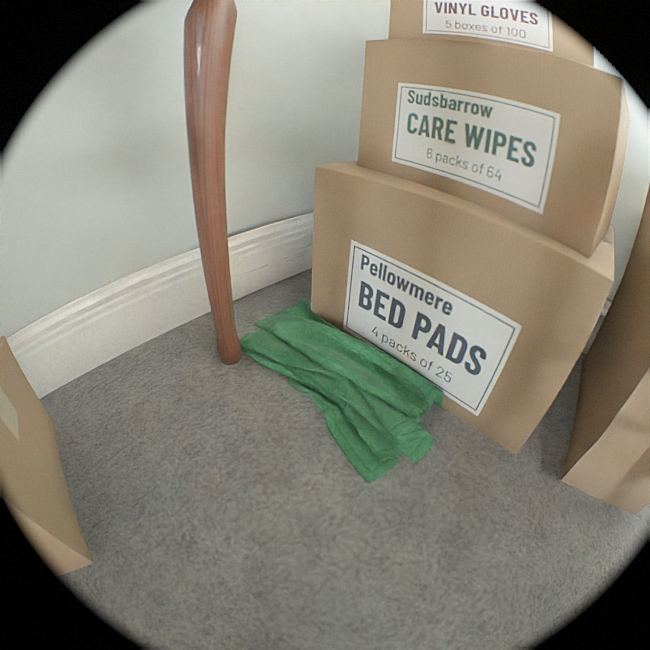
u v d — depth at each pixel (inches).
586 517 11.80
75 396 16.47
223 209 14.87
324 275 20.95
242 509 13.00
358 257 18.30
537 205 11.49
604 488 12.22
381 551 11.81
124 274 18.42
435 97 12.70
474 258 13.50
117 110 12.80
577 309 10.83
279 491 13.95
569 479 13.55
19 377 11.29
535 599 8.88
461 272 14.25
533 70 8.62
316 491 14.10
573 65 7.15
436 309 16.04
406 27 11.93
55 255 14.10
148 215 17.89
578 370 20.98
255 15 14.48
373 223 16.61
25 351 13.96
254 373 19.76
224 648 7.50
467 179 13.56
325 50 19.69
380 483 14.56
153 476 13.55
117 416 15.98
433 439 16.26
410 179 15.98
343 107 24.10
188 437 15.71
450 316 15.60
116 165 14.67
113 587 8.35
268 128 20.77
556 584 9.21
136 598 8.33
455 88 11.74
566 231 10.90
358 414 16.95
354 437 16.46
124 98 12.66
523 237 11.49
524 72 8.97
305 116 22.25
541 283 11.66
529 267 11.80
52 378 16.12
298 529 12.51
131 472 13.43
